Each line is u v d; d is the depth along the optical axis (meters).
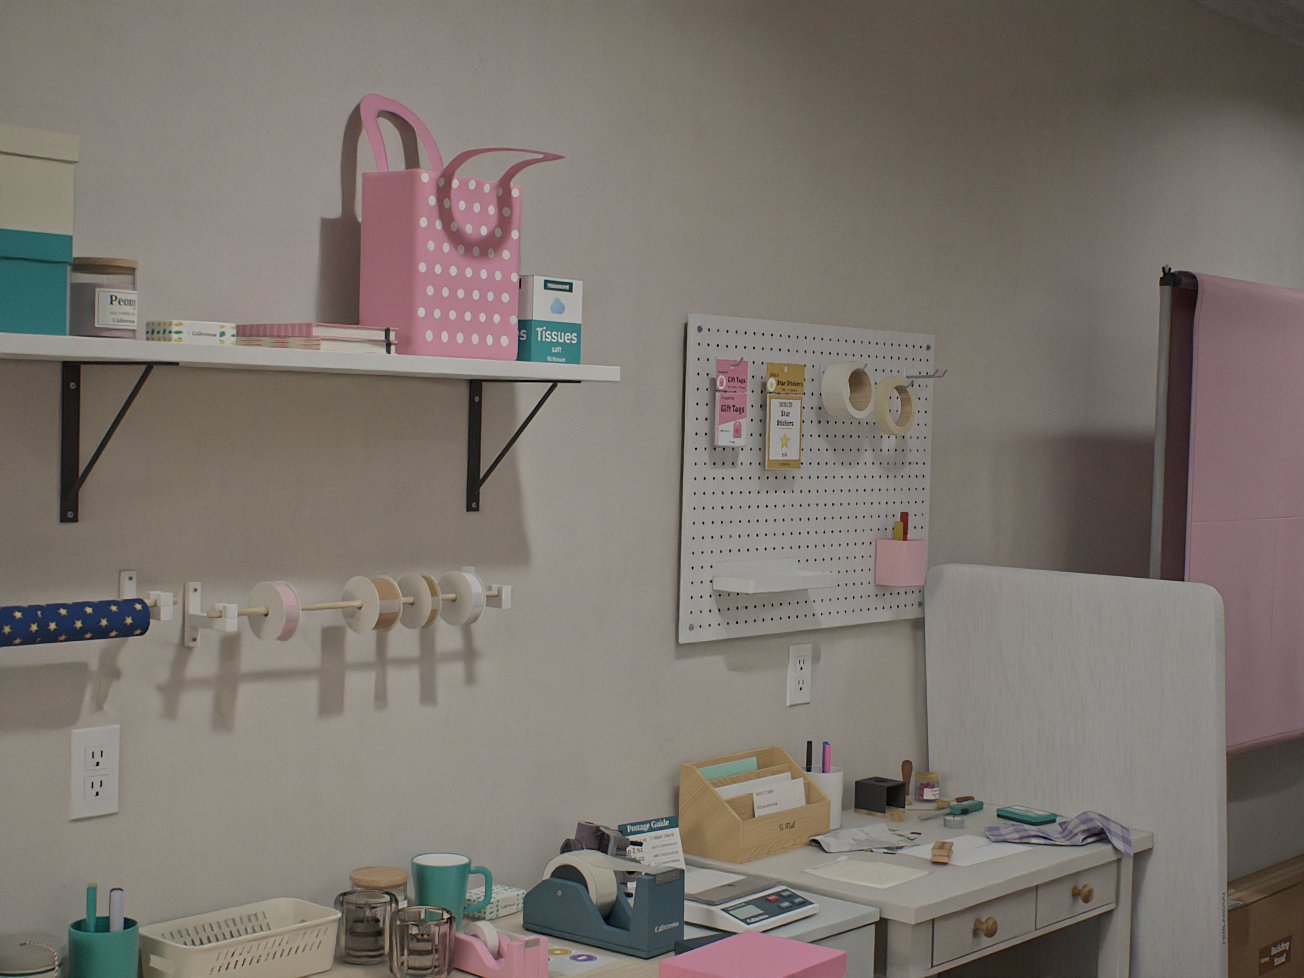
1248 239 4.987
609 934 2.721
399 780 2.861
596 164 3.122
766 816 3.283
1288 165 5.153
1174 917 3.573
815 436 3.567
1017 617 3.715
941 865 3.263
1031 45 4.129
